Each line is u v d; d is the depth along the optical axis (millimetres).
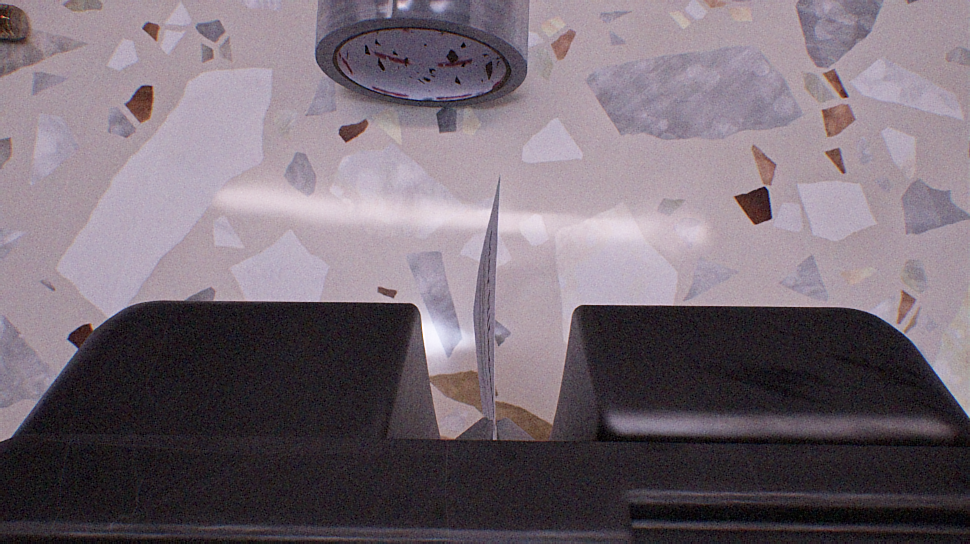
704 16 397
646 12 396
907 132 393
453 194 381
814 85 395
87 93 381
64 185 375
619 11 396
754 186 387
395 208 380
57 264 371
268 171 380
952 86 397
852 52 398
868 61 397
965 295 384
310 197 379
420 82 376
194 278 372
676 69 393
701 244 383
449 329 373
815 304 381
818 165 390
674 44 395
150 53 385
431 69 377
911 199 389
